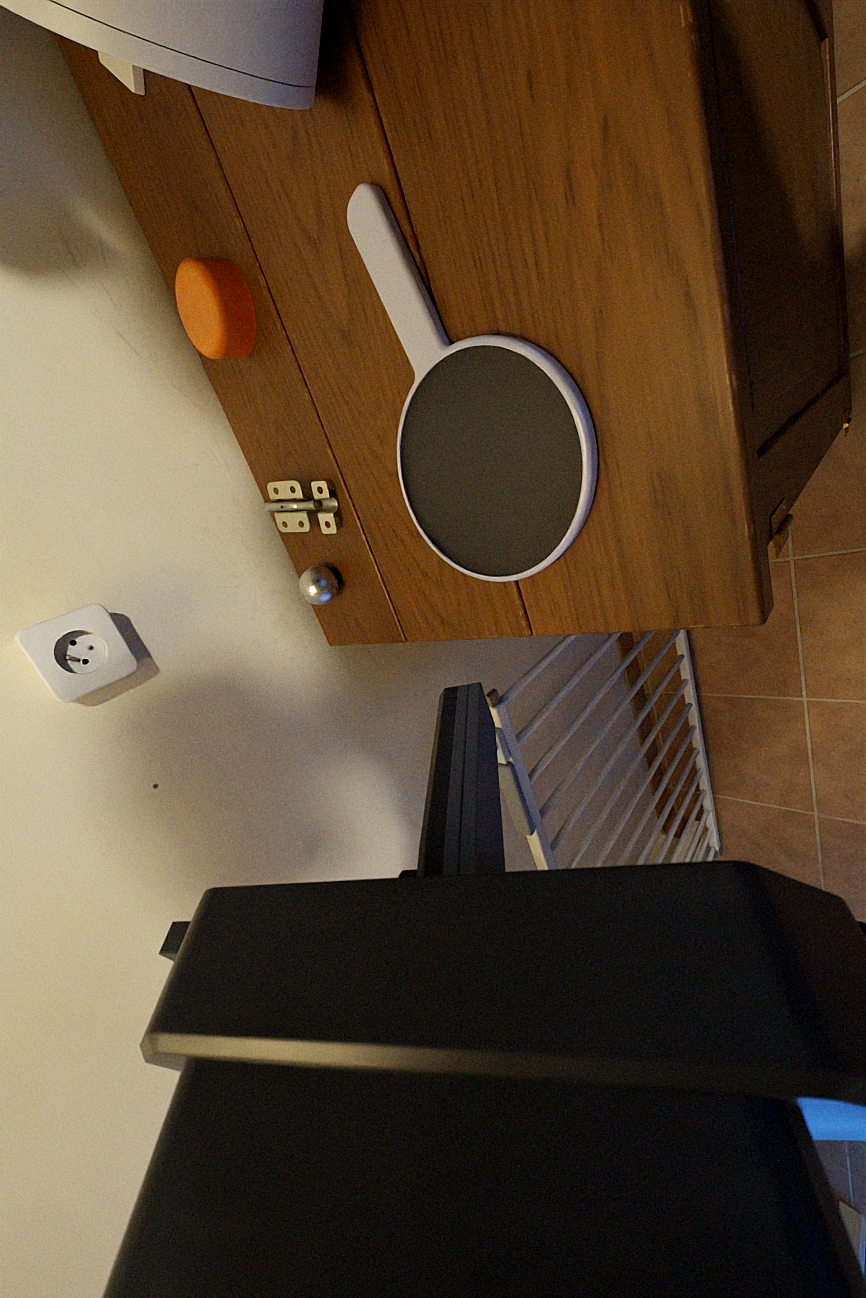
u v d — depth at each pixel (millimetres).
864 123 652
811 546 909
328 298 351
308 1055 64
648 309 230
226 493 527
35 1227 413
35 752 414
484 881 72
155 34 199
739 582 260
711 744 1243
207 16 202
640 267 224
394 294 301
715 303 213
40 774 416
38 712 415
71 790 431
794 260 412
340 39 263
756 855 1312
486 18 219
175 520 491
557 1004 58
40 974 416
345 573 503
